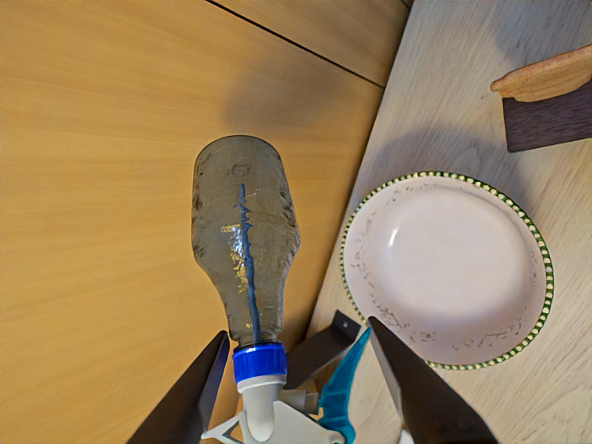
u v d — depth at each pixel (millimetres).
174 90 296
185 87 302
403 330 472
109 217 299
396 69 528
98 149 269
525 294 391
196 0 279
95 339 341
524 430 469
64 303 301
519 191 440
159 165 314
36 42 217
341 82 468
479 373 499
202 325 460
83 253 295
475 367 385
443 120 491
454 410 123
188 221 367
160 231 345
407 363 151
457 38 468
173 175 330
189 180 346
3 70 211
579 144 397
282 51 368
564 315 424
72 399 351
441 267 486
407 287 520
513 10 424
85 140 260
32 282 274
